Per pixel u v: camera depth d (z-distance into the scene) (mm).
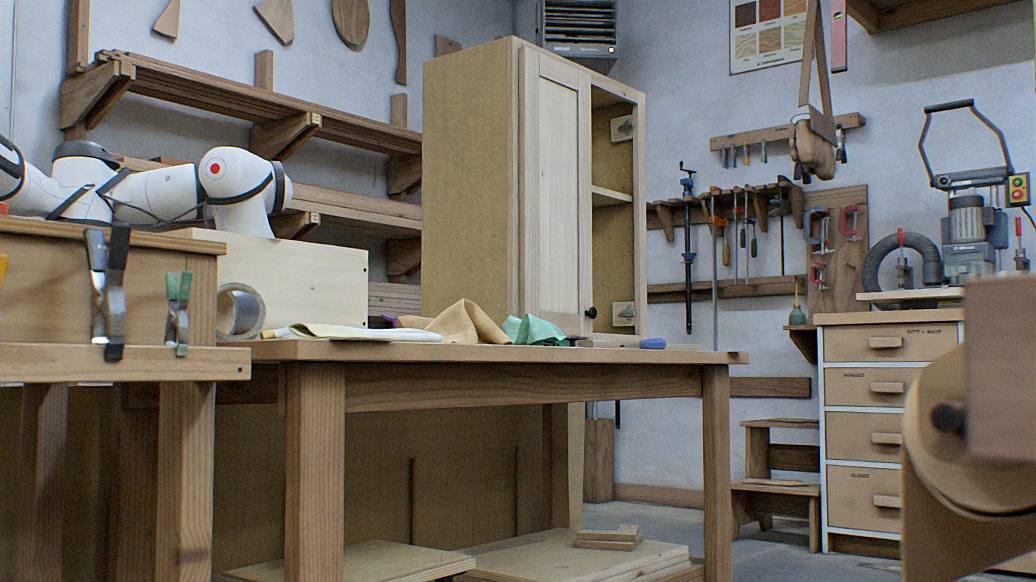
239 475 2020
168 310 1190
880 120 3952
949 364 620
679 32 4606
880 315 3230
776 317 4205
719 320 4386
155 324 1247
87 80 3130
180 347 1172
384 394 1548
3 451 1642
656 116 4666
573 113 2361
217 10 3775
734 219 4354
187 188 1818
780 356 4184
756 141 4200
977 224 3384
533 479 2831
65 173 1776
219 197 1739
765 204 4230
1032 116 3581
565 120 2333
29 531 1557
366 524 2305
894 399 3201
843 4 3428
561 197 2305
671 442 4517
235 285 1461
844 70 3408
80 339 1167
